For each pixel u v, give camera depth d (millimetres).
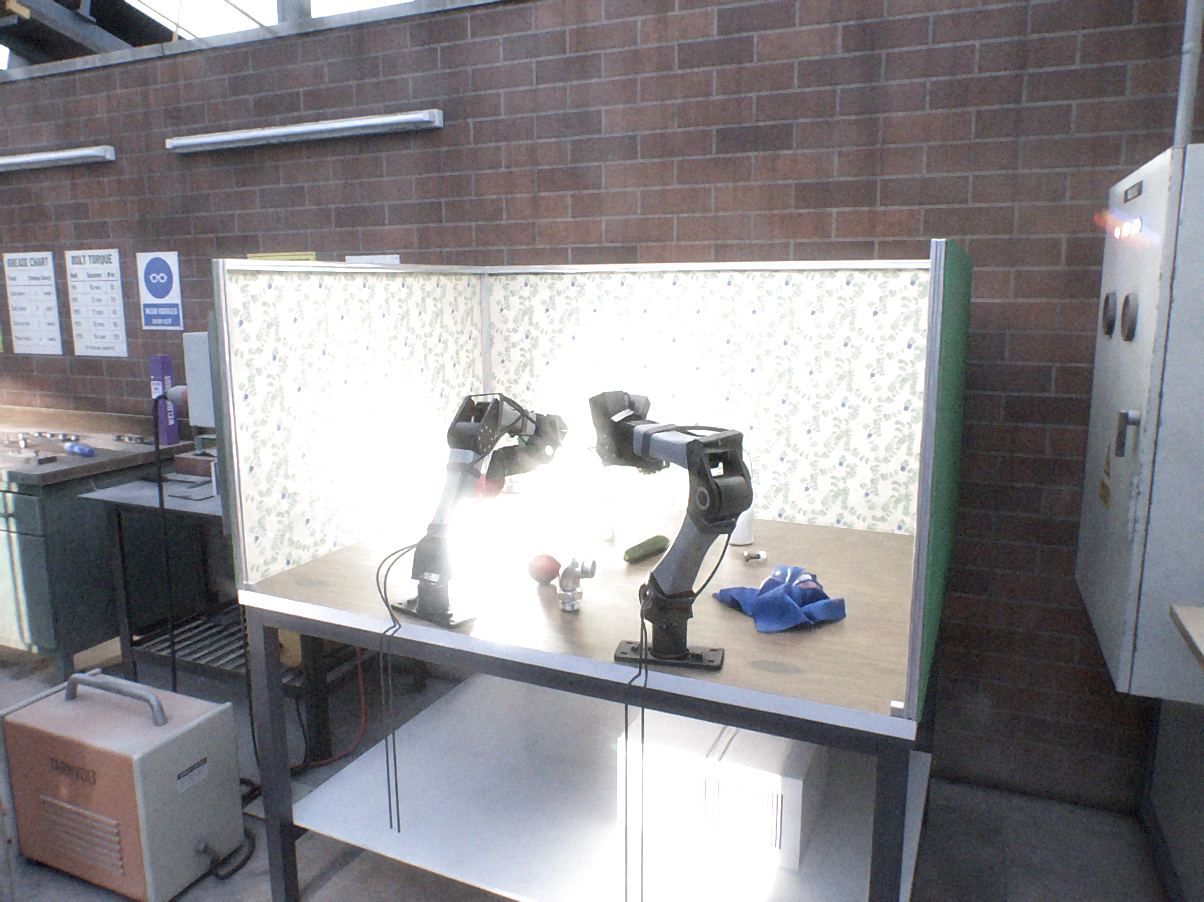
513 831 1986
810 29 2413
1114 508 1763
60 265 3772
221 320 1799
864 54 2368
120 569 2931
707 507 1348
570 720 2503
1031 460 2364
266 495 1964
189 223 3434
